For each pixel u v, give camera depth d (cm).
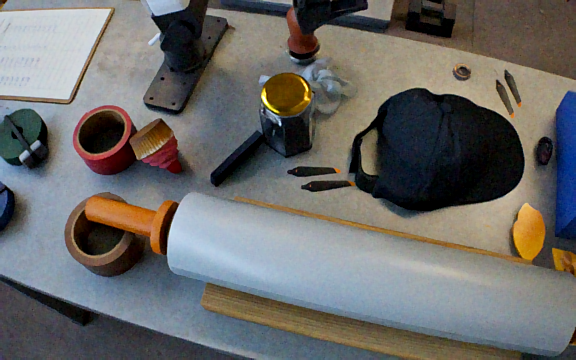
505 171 69.7
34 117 77.8
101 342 146.6
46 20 90.9
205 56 81.3
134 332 147.6
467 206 69.1
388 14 186.6
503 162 70.1
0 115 81.9
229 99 79.3
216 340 63.3
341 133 75.4
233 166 73.0
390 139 68.8
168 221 62.1
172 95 79.1
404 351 57.9
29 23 91.2
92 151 76.9
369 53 81.8
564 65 181.8
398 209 69.6
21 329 149.1
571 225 61.9
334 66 81.0
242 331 63.7
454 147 63.2
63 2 93.4
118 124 77.6
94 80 83.3
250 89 79.9
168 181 73.7
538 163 71.2
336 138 75.1
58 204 73.2
